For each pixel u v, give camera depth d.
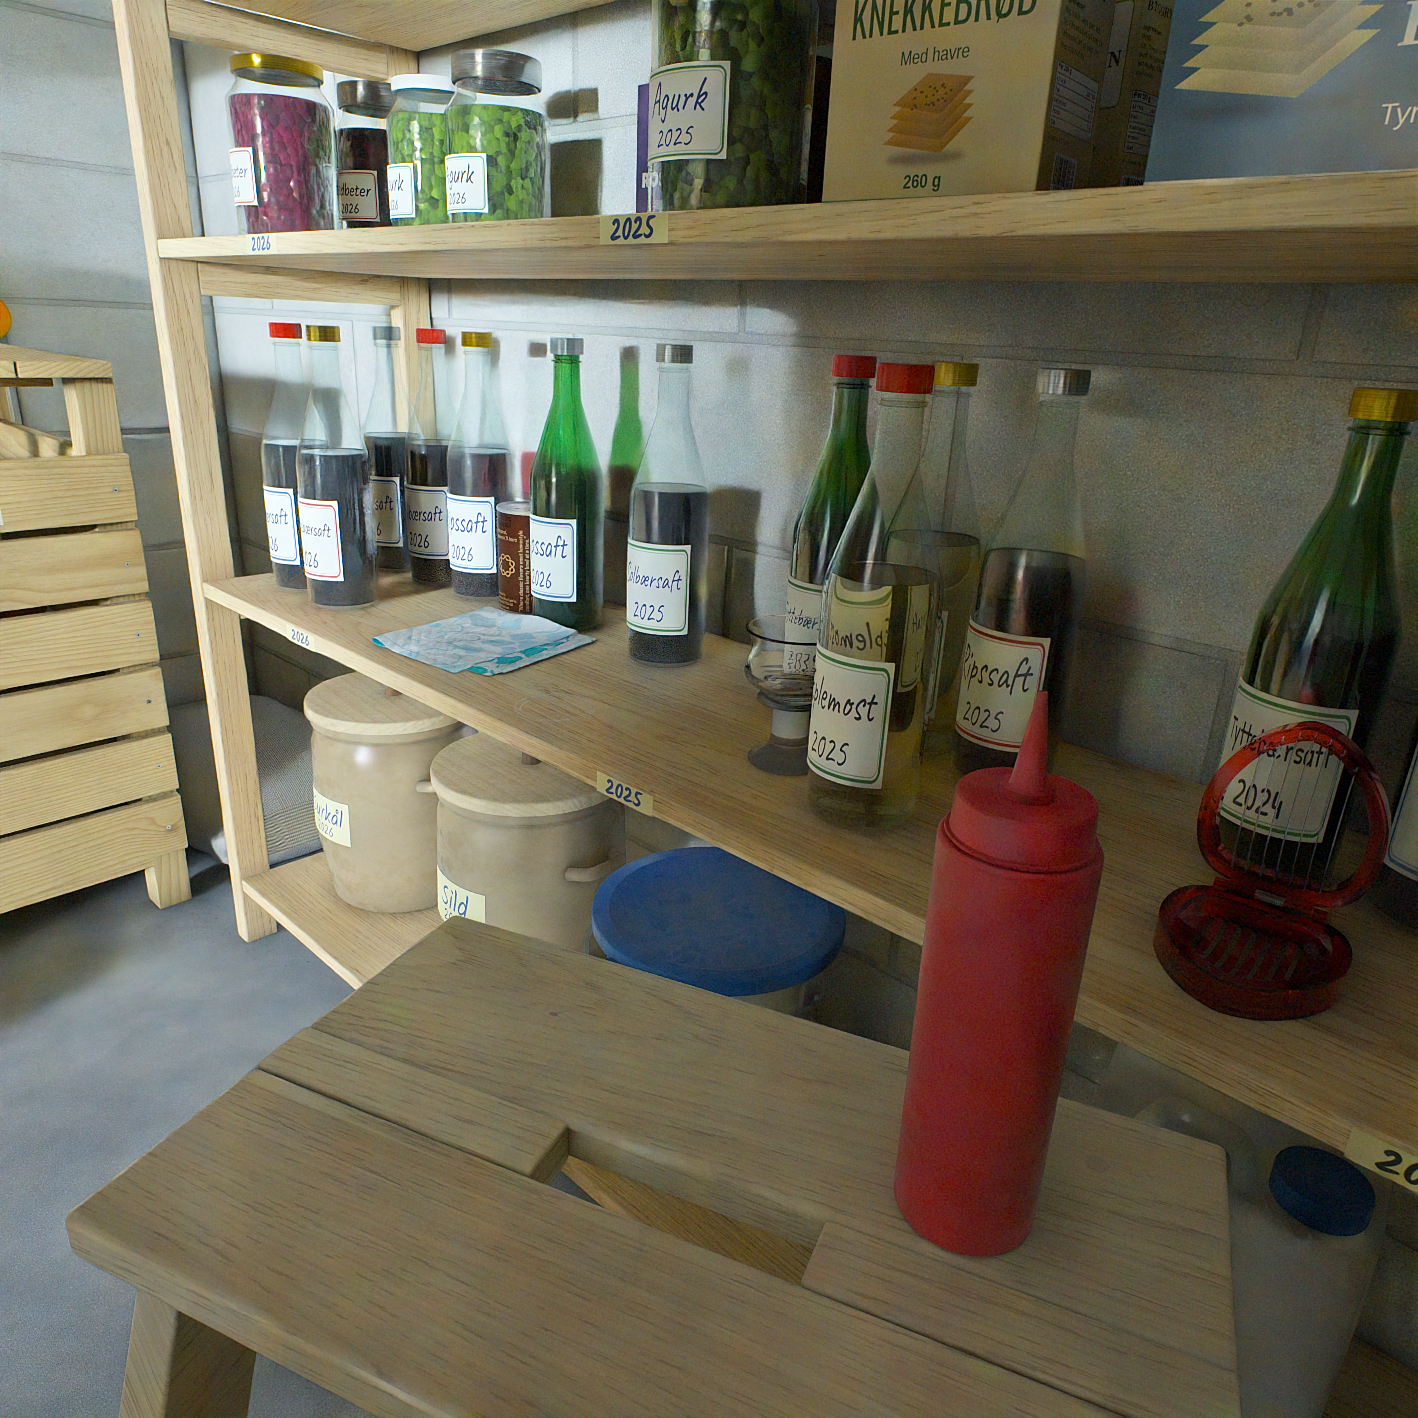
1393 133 0.404
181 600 1.866
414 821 1.234
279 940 1.396
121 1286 0.895
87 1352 0.838
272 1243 0.359
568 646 1.025
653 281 1.053
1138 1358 0.333
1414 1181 0.427
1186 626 0.764
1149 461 0.755
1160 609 0.774
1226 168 0.444
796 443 0.974
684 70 0.597
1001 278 0.762
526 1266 0.355
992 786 0.335
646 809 0.724
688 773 0.754
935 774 0.772
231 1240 0.360
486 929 0.550
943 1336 0.338
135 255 1.667
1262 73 0.427
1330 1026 0.503
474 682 0.921
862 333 0.898
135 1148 1.042
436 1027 0.472
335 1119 0.416
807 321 0.935
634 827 1.281
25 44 1.495
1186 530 0.748
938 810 0.713
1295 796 0.551
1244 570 0.727
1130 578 0.784
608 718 0.851
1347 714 0.585
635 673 0.964
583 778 0.772
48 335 1.611
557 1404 0.310
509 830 1.022
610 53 1.024
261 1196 0.378
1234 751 0.631
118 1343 0.846
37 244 1.570
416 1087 0.435
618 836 1.097
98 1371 0.823
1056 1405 0.317
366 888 1.267
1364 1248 0.602
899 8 0.518
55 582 1.232
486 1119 0.419
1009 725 0.722
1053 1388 0.325
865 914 0.608
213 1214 0.370
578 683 0.931
